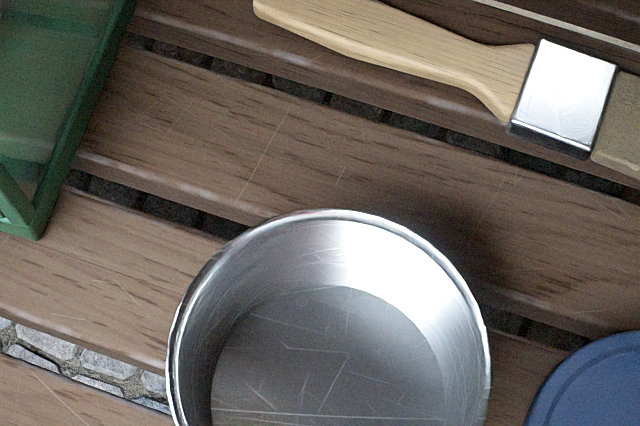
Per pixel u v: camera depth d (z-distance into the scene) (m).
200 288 0.302
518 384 0.348
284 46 0.397
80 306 0.359
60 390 0.348
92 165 0.386
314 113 0.386
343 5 0.391
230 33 0.399
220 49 0.408
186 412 0.295
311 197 0.374
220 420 0.341
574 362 0.324
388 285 0.344
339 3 0.392
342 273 0.348
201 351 0.324
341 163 0.378
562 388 0.321
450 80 0.384
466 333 0.308
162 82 0.391
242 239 0.306
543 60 0.381
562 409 0.320
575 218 0.370
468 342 0.308
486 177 0.376
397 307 0.355
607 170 0.388
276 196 0.374
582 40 0.398
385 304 0.356
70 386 0.348
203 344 0.325
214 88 0.390
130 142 0.382
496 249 0.366
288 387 0.345
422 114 0.400
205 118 0.385
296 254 0.331
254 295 0.344
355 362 0.348
